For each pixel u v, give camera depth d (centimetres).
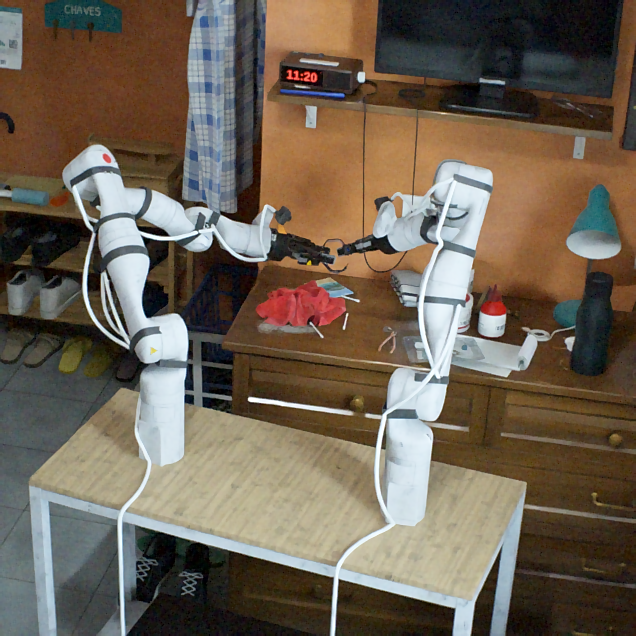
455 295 295.0
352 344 351.5
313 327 358.2
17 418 482.8
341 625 389.3
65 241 500.4
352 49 359.7
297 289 372.3
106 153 327.2
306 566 300.0
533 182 365.6
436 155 367.5
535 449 348.4
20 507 438.6
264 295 372.1
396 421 299.7
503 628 339.9
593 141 357.8
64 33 484.7
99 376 509.5
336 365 347.1
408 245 338.2
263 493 316.6
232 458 328.2
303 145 373.3
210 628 354.4
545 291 377.8
